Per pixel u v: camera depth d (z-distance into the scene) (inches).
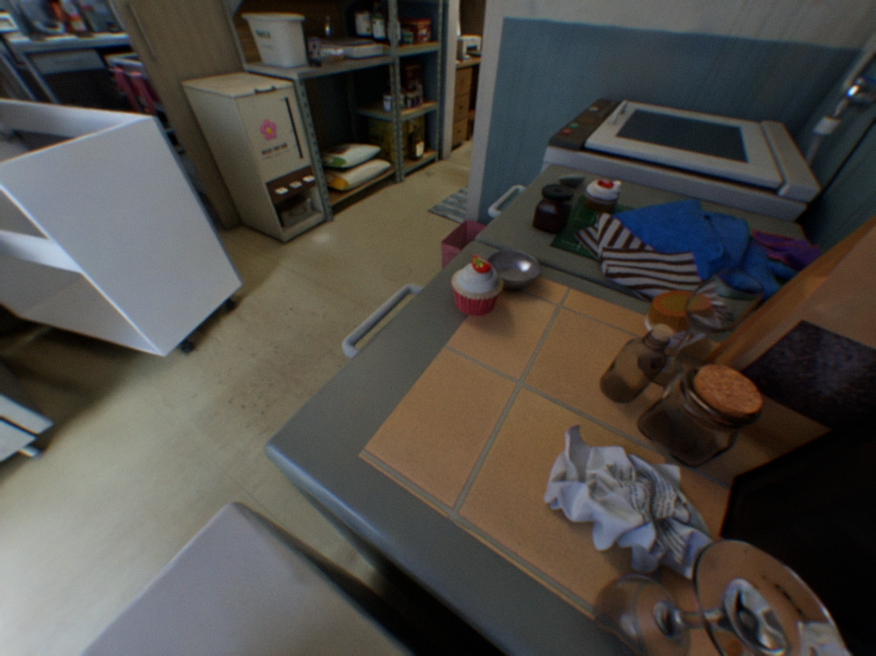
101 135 37.86
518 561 9.70
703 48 40.56
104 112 43.50
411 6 98.16
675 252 20.50
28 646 31.17
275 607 9.63
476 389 13.86
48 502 39.92
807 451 9.47
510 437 12.42
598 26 44.38
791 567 8.85
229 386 52.47
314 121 93.00
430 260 78.78
